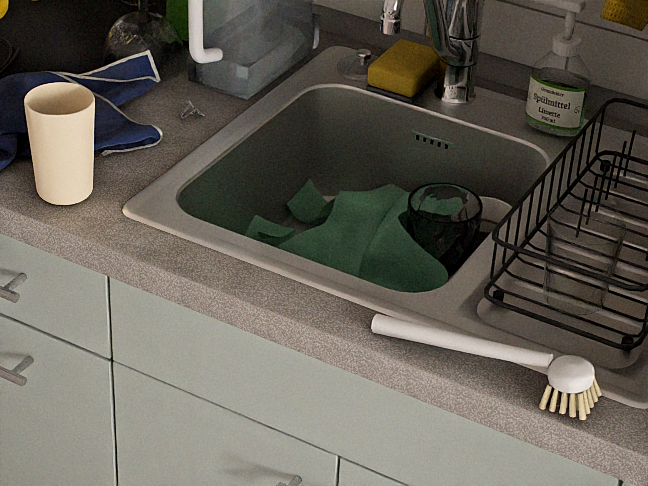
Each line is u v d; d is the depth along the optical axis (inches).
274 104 72.32
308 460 63.63
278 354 61.40
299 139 74.56
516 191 71.84
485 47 75.89
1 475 76.08
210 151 68.40
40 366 69.98
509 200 72.29
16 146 66.53
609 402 55.10
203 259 61.44
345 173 76.50
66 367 69.01
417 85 72.80
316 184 76.79
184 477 68.52
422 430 59.32
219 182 68.61
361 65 75.38
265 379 62.54
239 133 69.87
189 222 63.49
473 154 72.22
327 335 57.76
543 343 58.10
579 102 69.81
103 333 66.46
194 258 61.47
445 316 58.84
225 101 72.53
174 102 72.21
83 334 67.21
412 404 58.91
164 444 68.09
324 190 77.10
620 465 53.46
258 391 63.12
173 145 68.87
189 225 63.30
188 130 70.06
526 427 54.86
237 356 62.73
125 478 70.86
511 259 61.49
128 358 66.42
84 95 63.46
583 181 68.23
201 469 67.61
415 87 72.64
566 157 69.45
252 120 70.93
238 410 64.36
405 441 60.11
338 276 60.74
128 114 71.04
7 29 77.44
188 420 66.40
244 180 70.64
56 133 61.68
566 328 57.88
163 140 69.20
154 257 61.40
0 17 77.40
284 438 63.73
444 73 72.51
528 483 57.80
